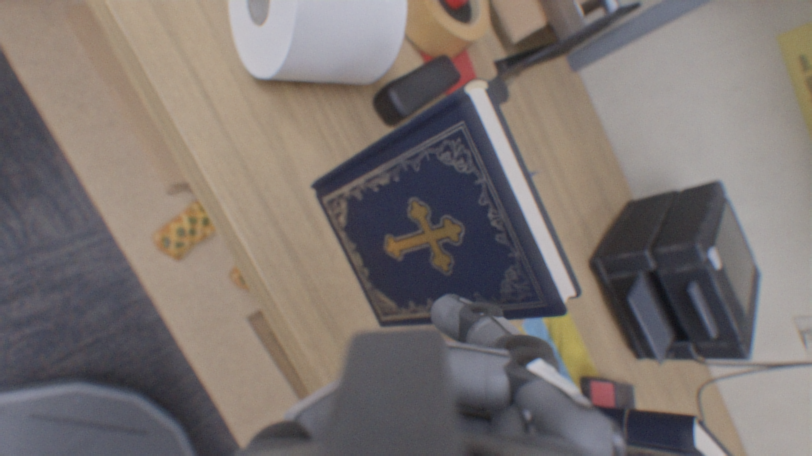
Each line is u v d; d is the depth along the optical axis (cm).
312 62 32.4
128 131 92.8
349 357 5.4
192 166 32.9
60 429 71.5
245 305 100.0
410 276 33.2
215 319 95.1
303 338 34.1
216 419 108.1
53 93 85.7
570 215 66.4
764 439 90.4
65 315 94.1
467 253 28.2
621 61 78.5
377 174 31.2
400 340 5.8
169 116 31.8
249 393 96.0
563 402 8.5
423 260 31.4
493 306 15.1
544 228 26.1
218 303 96.3
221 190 32.7
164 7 33.2
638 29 69.6
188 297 92.7
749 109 69.5
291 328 33.8
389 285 35.5
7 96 96.6
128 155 91.7
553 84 73.3
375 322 38.8
